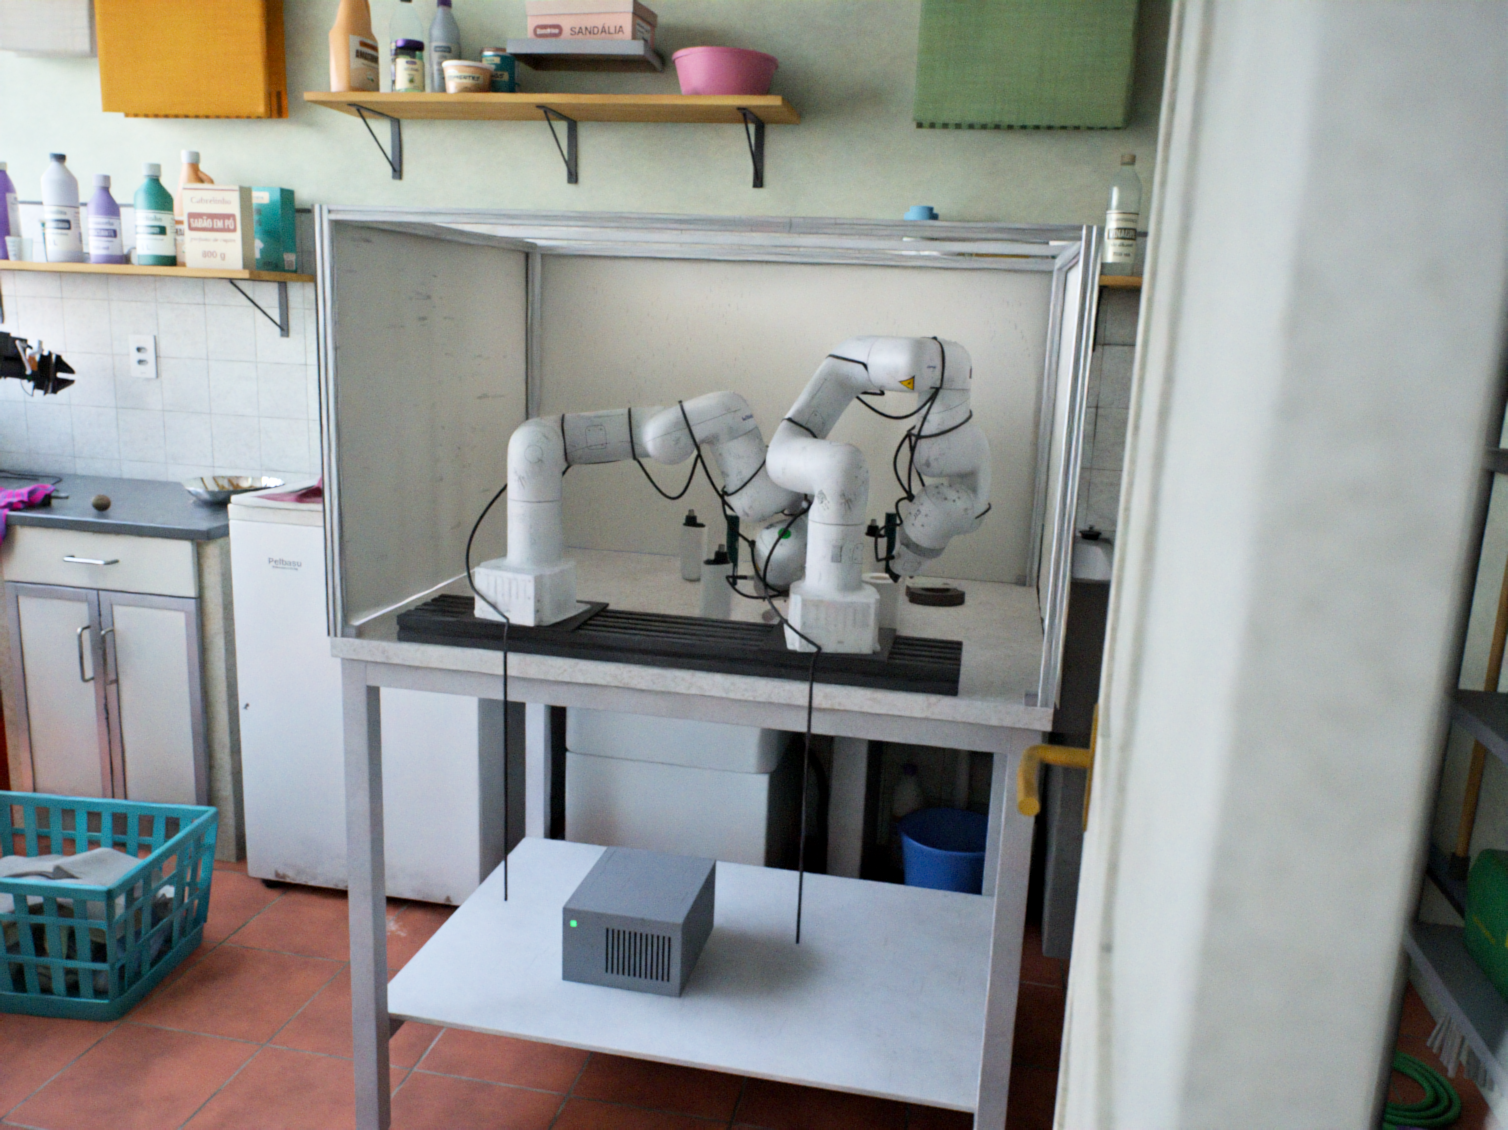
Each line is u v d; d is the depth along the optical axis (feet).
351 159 10.183
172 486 10.822
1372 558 0.655
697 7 9.393
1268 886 0.705
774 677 5.464
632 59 9.467
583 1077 7.138
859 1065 6.120
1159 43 8.814
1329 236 0.631
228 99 9.925
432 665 5.754
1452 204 0.613
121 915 7.354
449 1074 7.113
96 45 10.311
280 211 10.034
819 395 5.740
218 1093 6.856
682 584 7.294
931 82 8.832
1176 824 0.886
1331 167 0.625
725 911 7.645
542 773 8.484
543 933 7.281
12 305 11.092
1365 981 0.700
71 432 11.239
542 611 5.652
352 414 5.910
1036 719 5.222
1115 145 9.008
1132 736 1.960
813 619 5.342
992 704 5.247
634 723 8.602
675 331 7.849
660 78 9.555
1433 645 0.655
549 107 9.126
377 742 6.044
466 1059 7.261
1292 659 0.677
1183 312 1.668
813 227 4.998
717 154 9.587
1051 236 4.817
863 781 8.728
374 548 6.228
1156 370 1.963
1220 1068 0.734
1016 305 7.398
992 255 8.739
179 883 8.015
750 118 9.158
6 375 10.290
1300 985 0.711
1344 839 0.688
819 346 7.685
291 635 8.721
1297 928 0.705
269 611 8.717
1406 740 0.668
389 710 8.688
